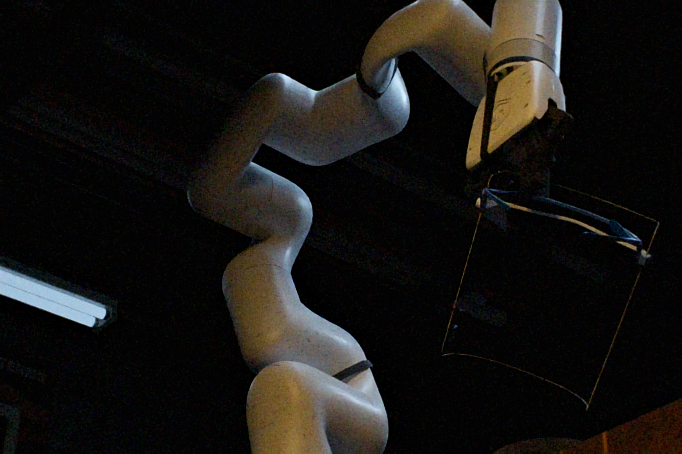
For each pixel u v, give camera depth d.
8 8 2.733
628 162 3.805
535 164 1.339
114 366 4.374
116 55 2.856
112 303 3.671
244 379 4.896
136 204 3.305
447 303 3.531
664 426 0.951
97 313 3.638
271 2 3.293
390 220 3.338
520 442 1.131
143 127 3.056
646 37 3.352
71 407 4.210
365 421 1.598
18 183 3.928
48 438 4.114
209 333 4.527
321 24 3.346
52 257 4.162
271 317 1.640
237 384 4.866
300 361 1.642
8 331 4.181
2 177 3.905
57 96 2.964
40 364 4.199
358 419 1.591
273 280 1.688
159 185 3.239
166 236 4.146
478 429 5.219
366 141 1.684
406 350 4.705
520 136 1.391
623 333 4.601
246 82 2.984
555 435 4.934
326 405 1.557
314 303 4.462
